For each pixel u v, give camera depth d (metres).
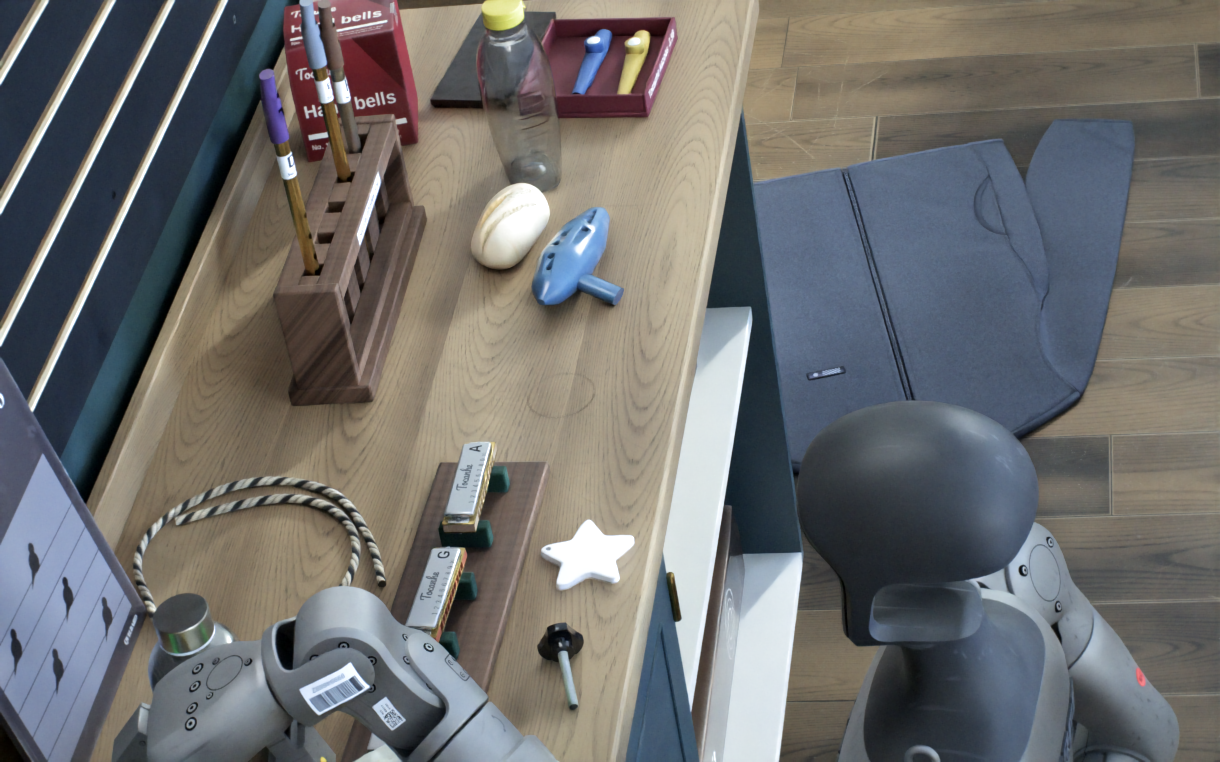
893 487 1.511
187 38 2.582
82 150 2.318
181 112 2.560
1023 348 3.710
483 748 1.500
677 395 2.363
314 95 2.722
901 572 1.523
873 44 4.456
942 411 1.540
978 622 1.600
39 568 2.101
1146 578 3.354
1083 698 1.798
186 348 2.508
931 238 3.966
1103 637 1.797
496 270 2.560
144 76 2.468
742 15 2.859
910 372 3.725
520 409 2.384
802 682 3.311
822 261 3.960
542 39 2.835
